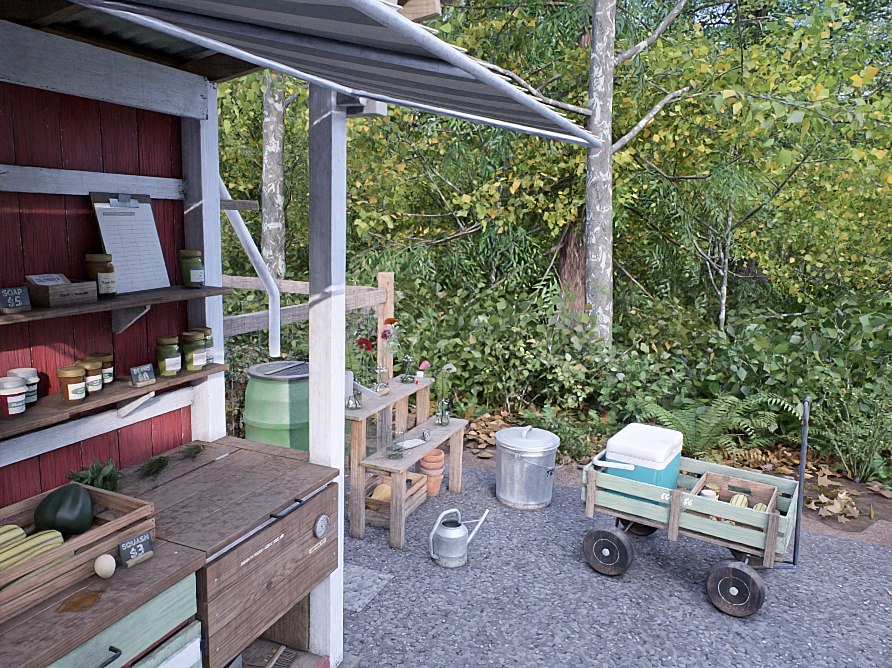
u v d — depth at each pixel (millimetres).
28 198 1872
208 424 2511
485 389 5872
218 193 2431
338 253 2229
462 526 3380
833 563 3525
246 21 1047
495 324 5958
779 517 2870
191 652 1714
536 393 6185
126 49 2209
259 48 1349
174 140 2333
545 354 5756
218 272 2473
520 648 2739
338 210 2203
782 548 2892
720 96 6345
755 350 5407
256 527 1905
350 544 3547
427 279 8898
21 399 1743
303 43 1034
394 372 6678
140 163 2210
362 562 3369
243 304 7066
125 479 2151
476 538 3661
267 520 1950
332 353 2258
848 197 8229
